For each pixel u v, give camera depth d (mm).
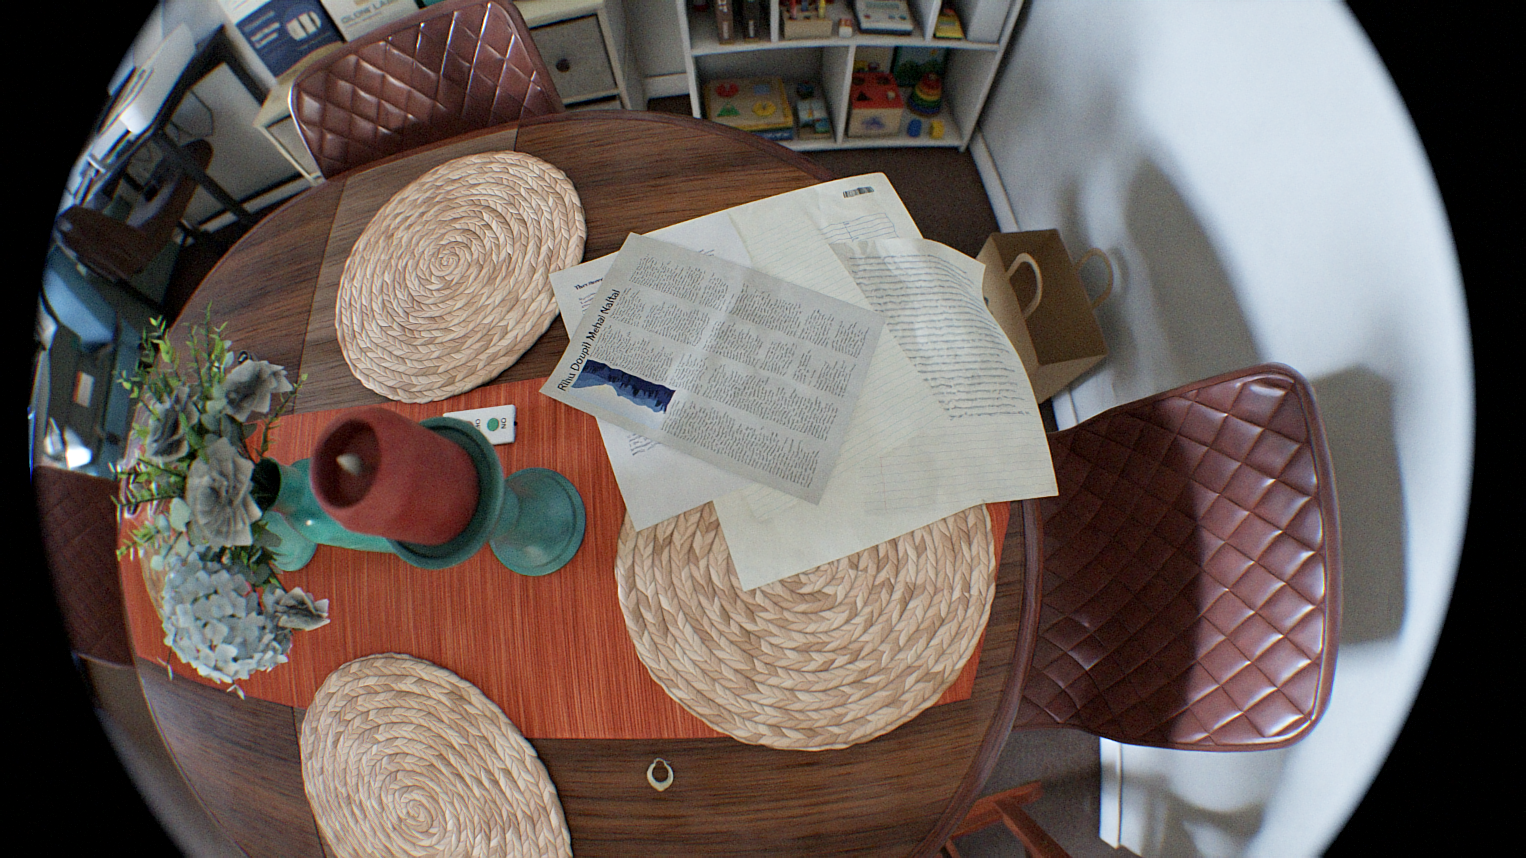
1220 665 436
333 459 265
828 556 494
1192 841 650
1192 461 528
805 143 1516
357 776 429
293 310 604
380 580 501
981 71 1285
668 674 467
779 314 571
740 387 541
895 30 1138
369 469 270
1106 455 677
